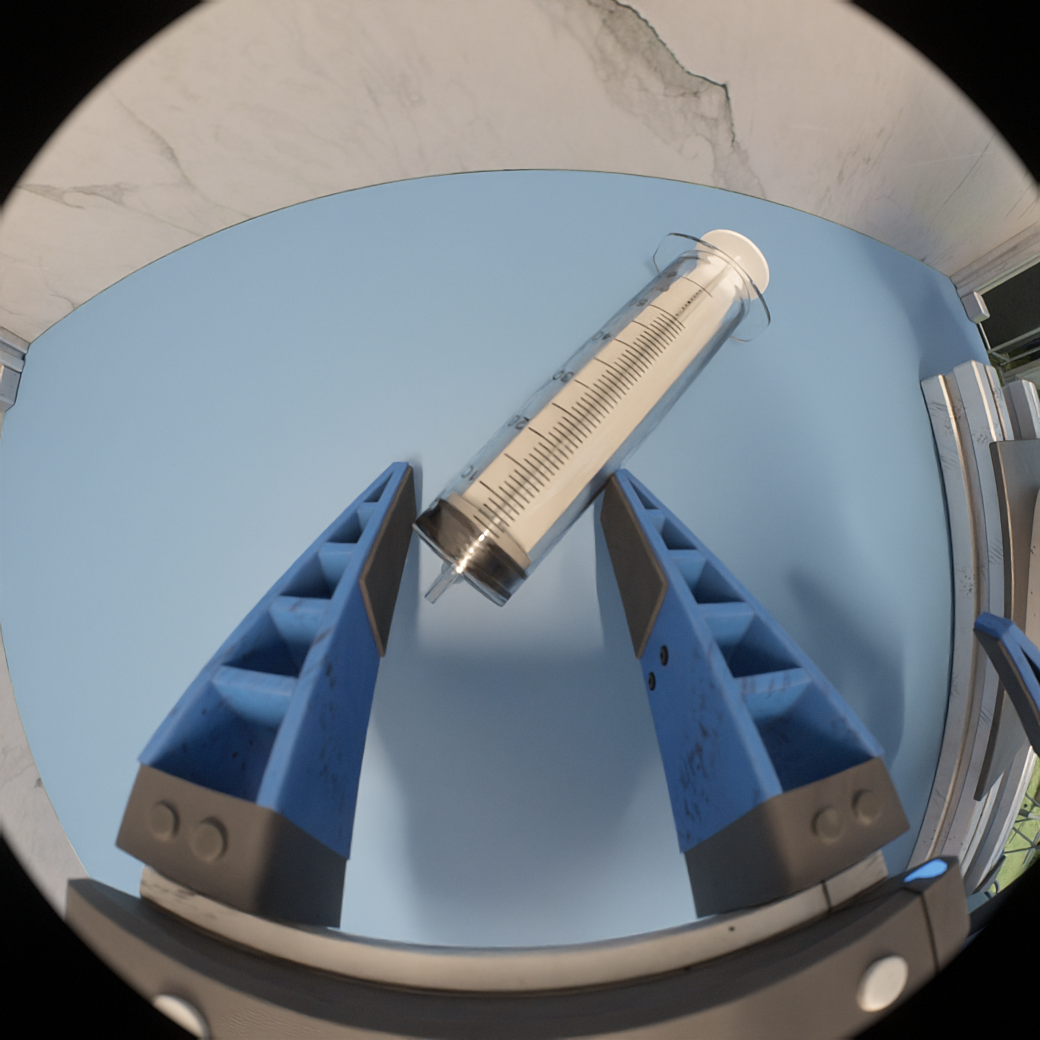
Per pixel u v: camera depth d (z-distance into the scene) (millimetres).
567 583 121
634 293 132
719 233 111
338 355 120
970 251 132
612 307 131
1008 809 102
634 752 119
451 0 50
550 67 82
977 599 124
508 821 113
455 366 124
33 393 102
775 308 139
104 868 82
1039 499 100
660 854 116
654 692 71
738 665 65
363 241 125
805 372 138
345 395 119
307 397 118
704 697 52
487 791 113
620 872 114
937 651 137
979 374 108
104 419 108
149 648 104
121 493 107
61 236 65
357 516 82
